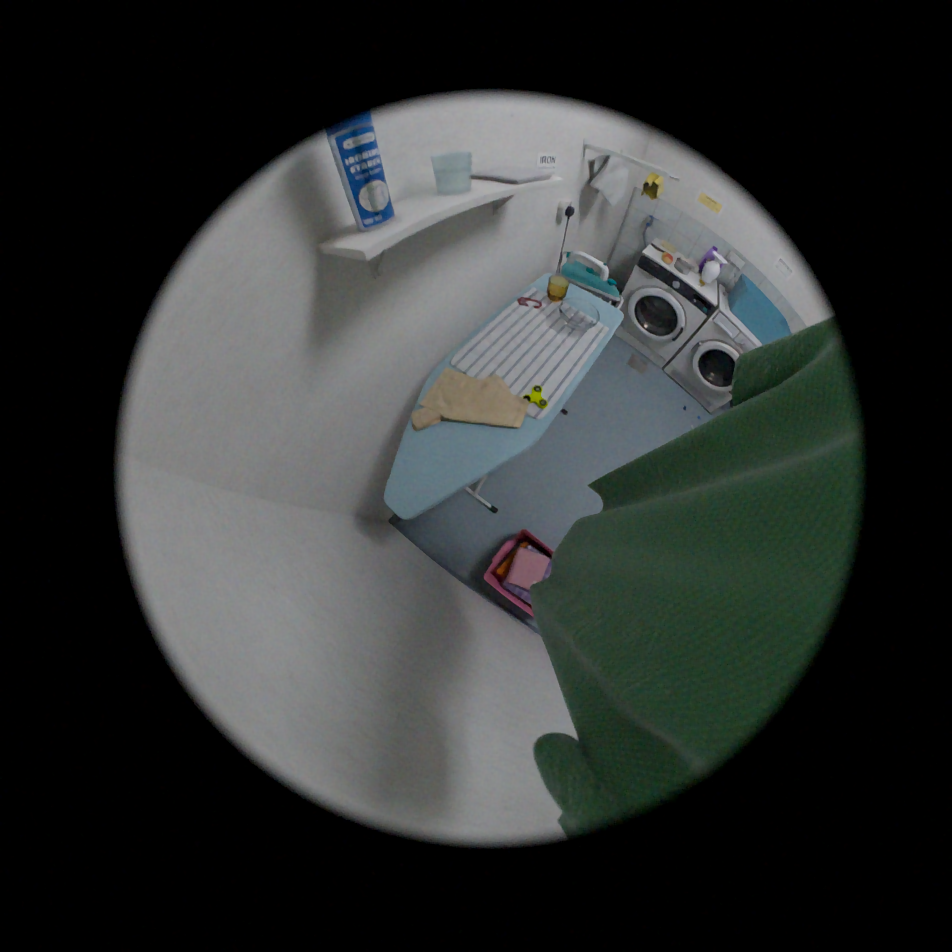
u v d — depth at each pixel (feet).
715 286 3.299
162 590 0.263
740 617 0.243
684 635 0.364
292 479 1.791
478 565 4.634
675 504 0.710
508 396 2.262
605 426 5.321
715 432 0.712
